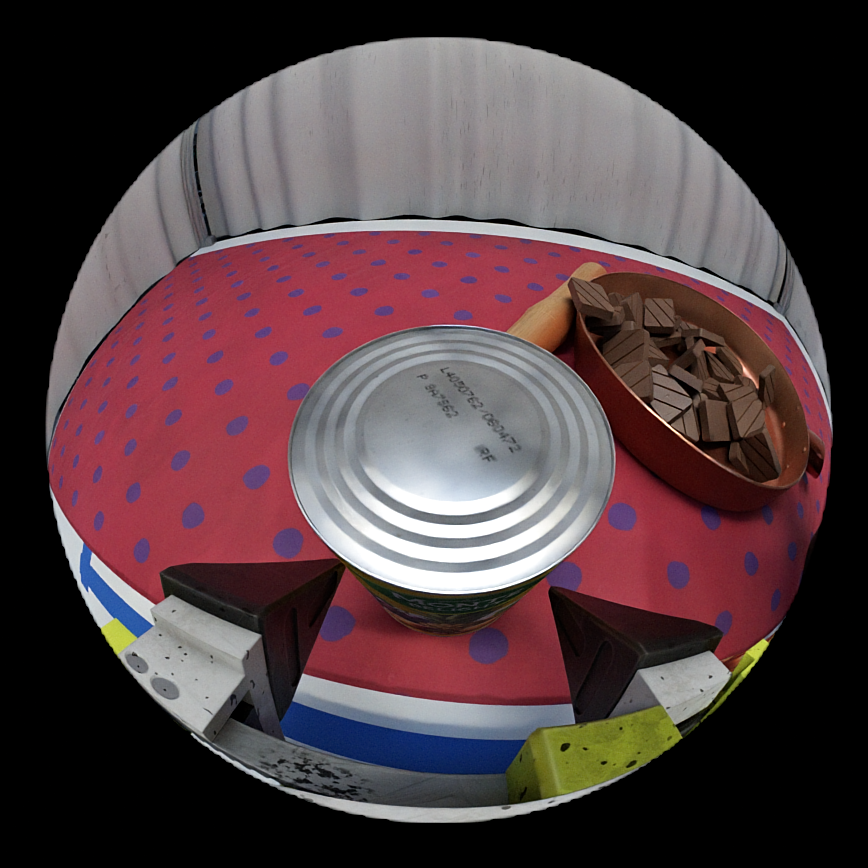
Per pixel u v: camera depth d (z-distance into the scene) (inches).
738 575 5.31
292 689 2.31
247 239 18.72
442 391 3.28
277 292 12.80
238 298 12.78
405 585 2.13
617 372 8.37
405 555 2.32
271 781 2.68
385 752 3.83
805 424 6.01
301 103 12.18
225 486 7.06
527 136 13.83
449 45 8.50
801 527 5.52
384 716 4.31
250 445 7.82
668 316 9.24
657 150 11.97
